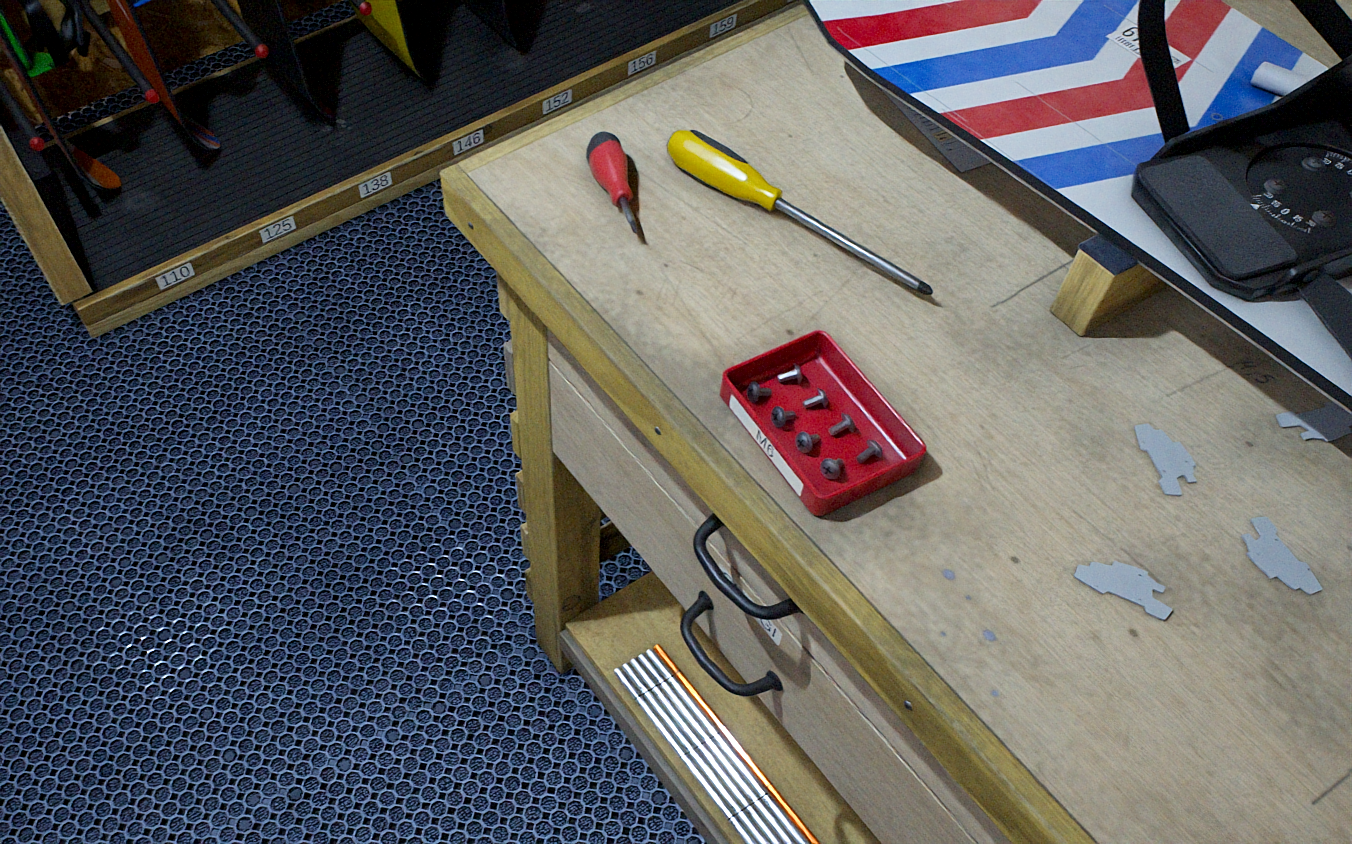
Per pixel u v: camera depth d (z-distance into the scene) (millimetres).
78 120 2401
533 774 1615
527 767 1620
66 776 1641
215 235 2148
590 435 1077
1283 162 799
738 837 1390
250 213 2175
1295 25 910
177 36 2305
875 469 779
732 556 935
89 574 1811
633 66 2330
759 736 1456
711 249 898
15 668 1735
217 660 1728
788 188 930
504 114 2236
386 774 1619
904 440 779
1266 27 930
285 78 2383
